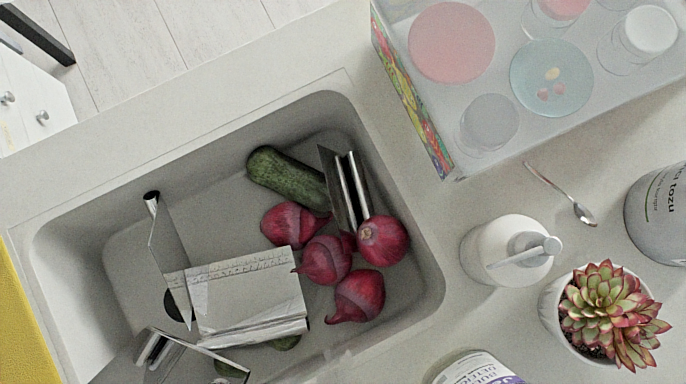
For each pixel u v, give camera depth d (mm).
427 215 574
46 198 578
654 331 455
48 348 551
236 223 744
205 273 666
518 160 584
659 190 510
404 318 637
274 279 663
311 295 726
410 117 581
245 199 750
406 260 734
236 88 600
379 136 590
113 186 581
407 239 659
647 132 589
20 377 544
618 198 576
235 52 607
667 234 501
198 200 749
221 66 604
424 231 571
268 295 665
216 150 624
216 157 648
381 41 544
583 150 586
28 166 585
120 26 1580
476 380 414
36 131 1219
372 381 544
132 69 1556
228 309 667
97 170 584
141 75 1553
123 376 572
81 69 1557
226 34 1574
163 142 589
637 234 550
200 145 588
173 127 592
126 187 595
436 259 566
